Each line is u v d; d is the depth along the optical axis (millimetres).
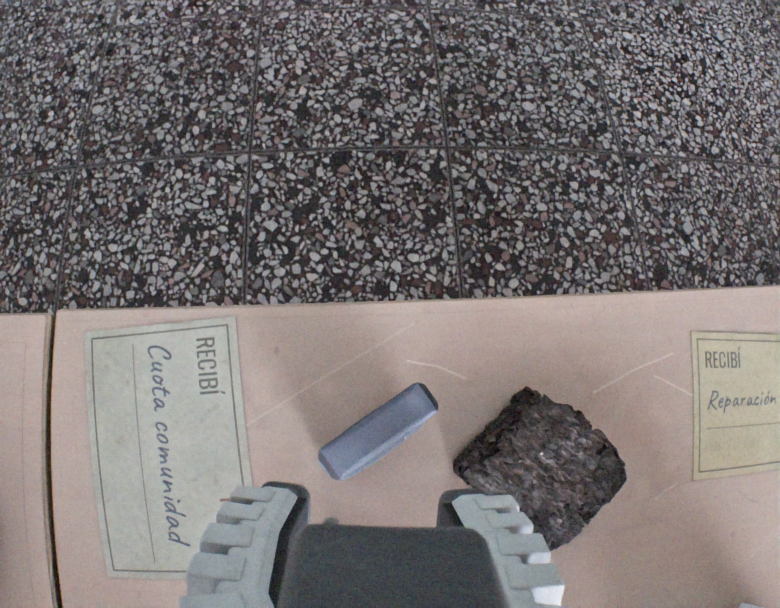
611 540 261
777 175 1227
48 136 1150
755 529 262
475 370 286
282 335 286
